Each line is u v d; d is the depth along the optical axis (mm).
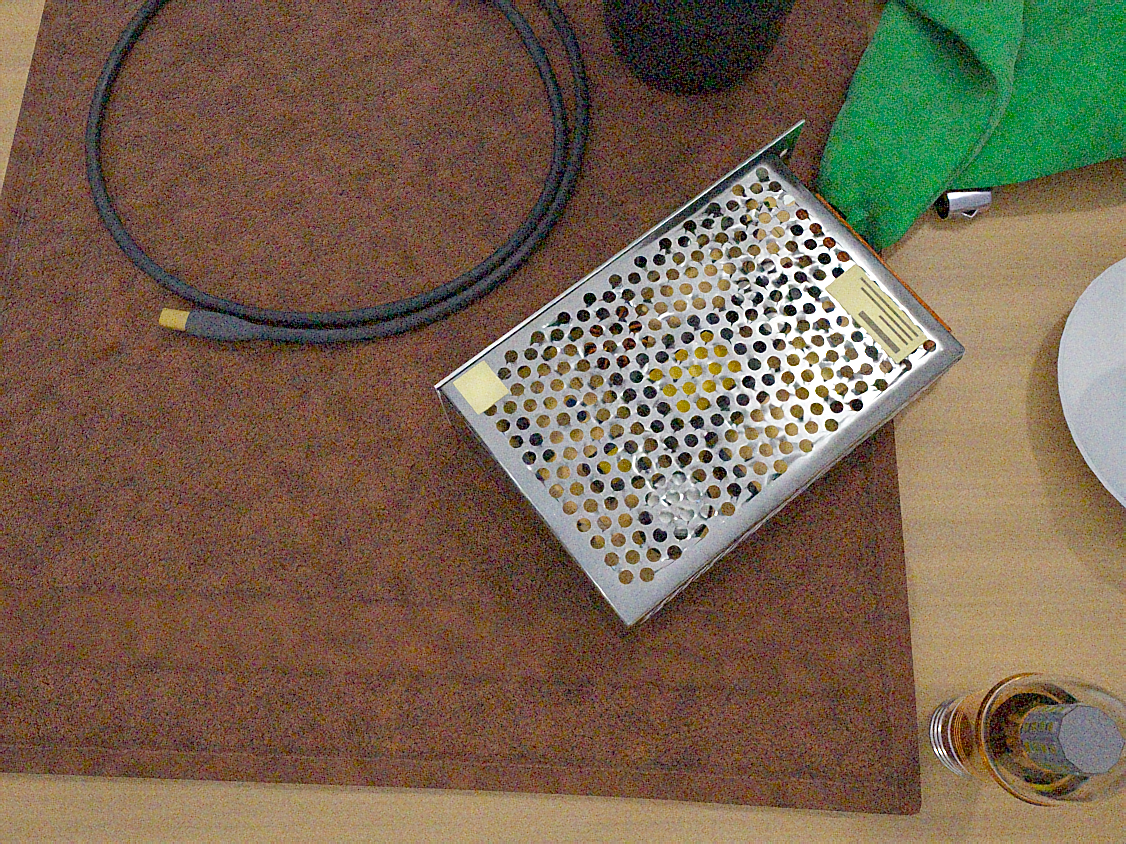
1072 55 359
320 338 354
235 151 385
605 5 372
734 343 314
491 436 304
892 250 377
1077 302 352
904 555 337
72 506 342
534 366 311
